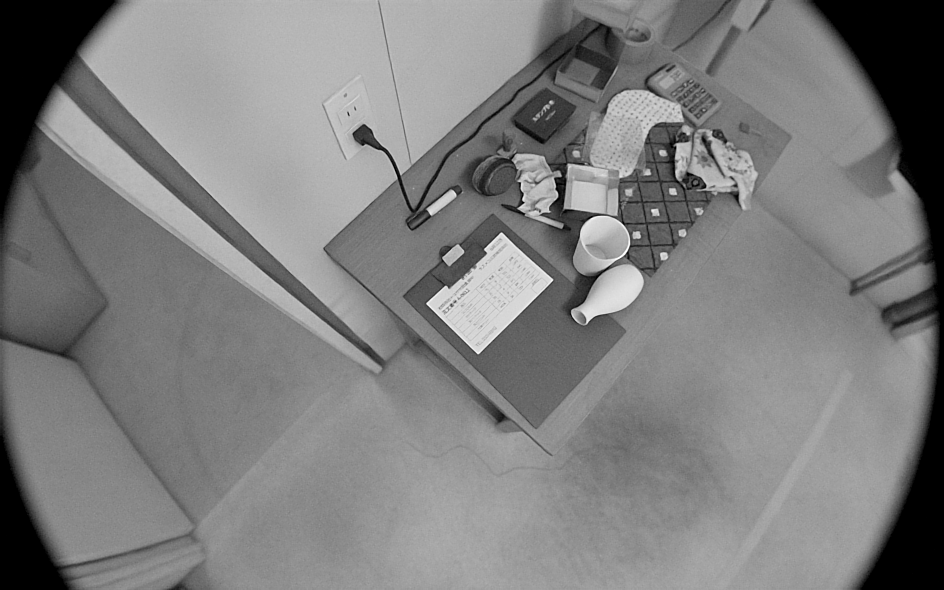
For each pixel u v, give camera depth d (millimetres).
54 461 1078
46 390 1285
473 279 726
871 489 1437
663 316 709
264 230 603
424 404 1561
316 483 1488
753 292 1667
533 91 840
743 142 808
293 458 1512
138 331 1648
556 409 670
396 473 1496
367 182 725
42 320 1433
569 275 731
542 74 853
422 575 1403
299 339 1632
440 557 1419
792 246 1723
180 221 463
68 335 1590
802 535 1406
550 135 798
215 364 1608
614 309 668
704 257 738
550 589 1386
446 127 801
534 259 736
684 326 1631
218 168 466
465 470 1497
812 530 1409
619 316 710
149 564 1142
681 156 764
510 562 1412
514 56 804
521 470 1495
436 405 1559
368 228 759
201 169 448
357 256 744
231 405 1564
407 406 1559
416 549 1427
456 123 819
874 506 1417
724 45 1256
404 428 1538
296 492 1480
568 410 669
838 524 1409
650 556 1408
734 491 1460
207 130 421
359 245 750
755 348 1603
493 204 770
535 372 683
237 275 610
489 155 763
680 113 812
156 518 1299
